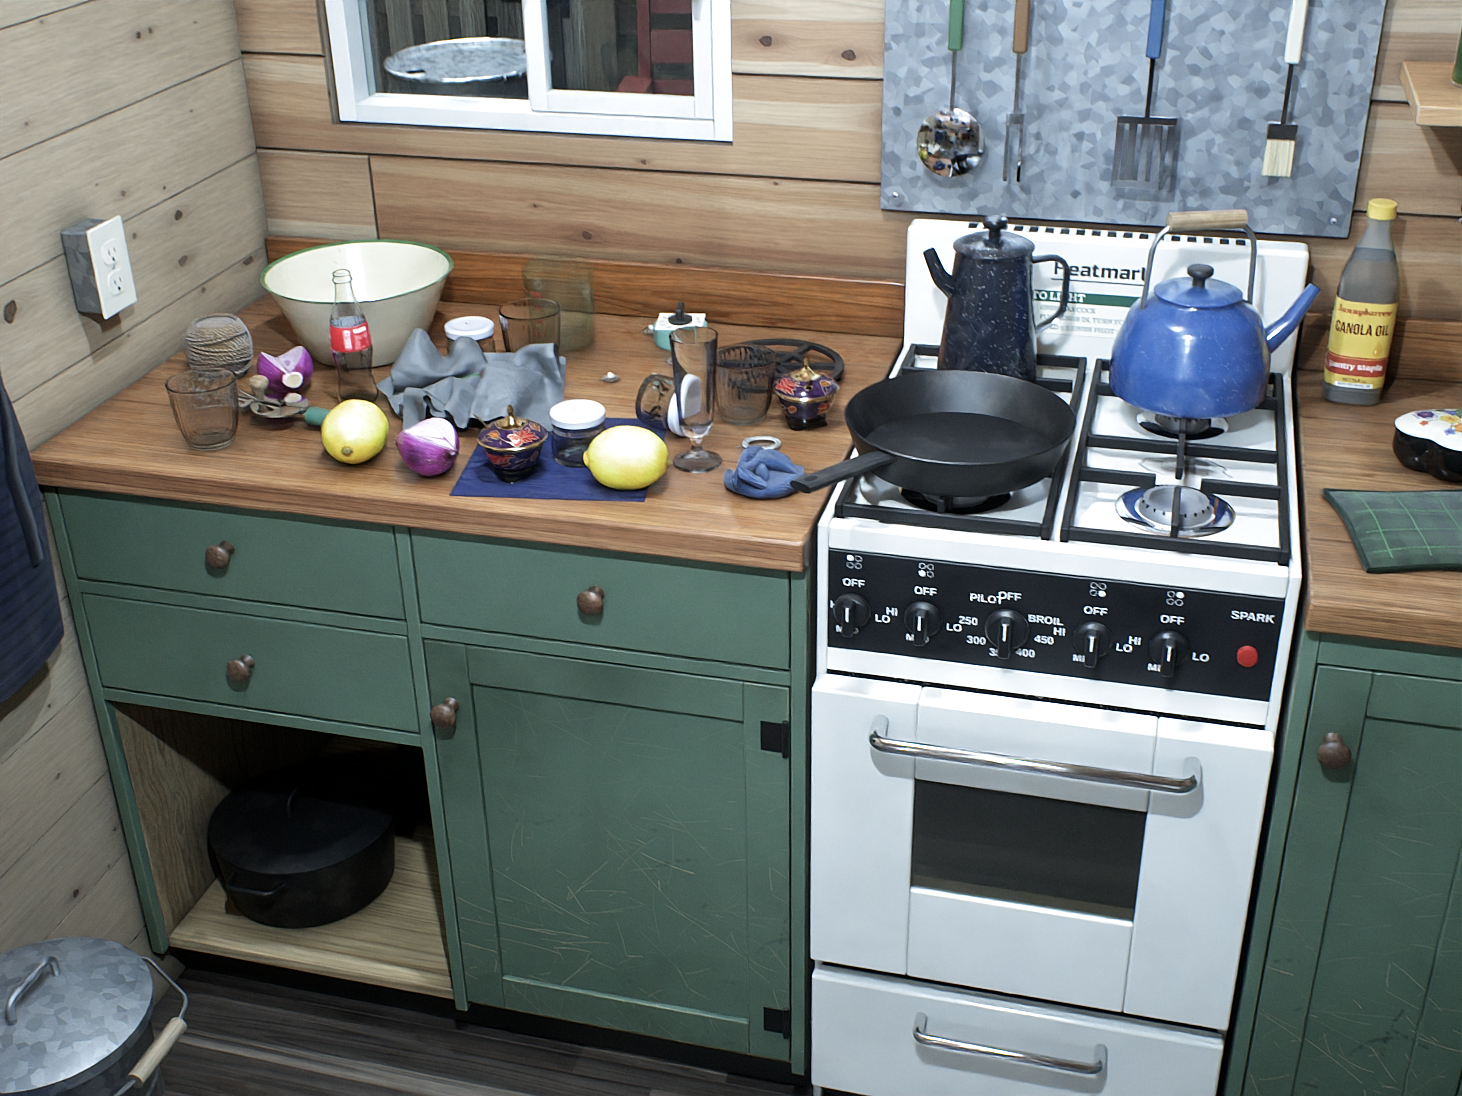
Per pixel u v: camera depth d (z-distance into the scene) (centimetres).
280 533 202.2
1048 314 221.6
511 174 240.1
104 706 223.8
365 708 211.7
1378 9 199.2
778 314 236.9
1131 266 215.8
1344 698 175.1
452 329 222.6
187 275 235.2
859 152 225.2
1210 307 196.5
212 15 234.1
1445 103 183.2
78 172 209.6
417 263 237.7
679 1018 222.5
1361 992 192.5
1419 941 187.3
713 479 195.4
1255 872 196.8
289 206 252.0
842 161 226.4
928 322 226.6
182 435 209.2
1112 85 211.2
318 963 239.4
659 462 189.9
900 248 229.9
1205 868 186.8
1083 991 199.5
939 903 199.1
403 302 221.0
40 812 216.3
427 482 196.1
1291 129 201.8
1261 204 213.2
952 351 208.0
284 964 241.0
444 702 207.2
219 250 242.3
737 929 213.4
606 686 200.0
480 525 191.2
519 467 194.0
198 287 238.2
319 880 241.0
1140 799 184.9
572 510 189.1
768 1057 224.0
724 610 190.4
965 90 216.3
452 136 239.8
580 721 204.4
